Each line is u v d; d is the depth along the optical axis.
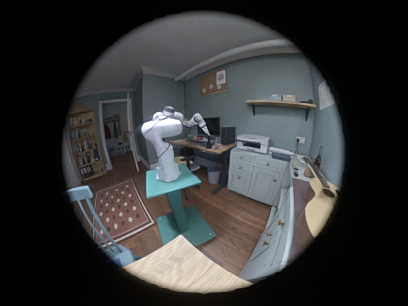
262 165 0.994
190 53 1.155
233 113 1.603
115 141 3.404
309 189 0.280
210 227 0.863
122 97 1.969
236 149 1.275
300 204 0.286
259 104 1.204
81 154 1.308
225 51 0.992
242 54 1.063
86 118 1.282
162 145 0.524
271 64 0.870
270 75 0.963
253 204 1.135
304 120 0.837
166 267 0.128
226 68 1.389
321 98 0.454
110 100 1.709
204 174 2.045
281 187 0.838
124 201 1.109
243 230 0.784
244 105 1.424
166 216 0.989
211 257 0.537
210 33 0.682
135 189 1.441
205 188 1.584
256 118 1.351
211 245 0.661
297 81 0.719
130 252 0.259
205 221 0.944
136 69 1.283
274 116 1.145
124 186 1.472
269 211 0.953
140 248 0.528
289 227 0.209
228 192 1.451
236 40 0.771
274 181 0.891
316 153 0.657
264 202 1.038
